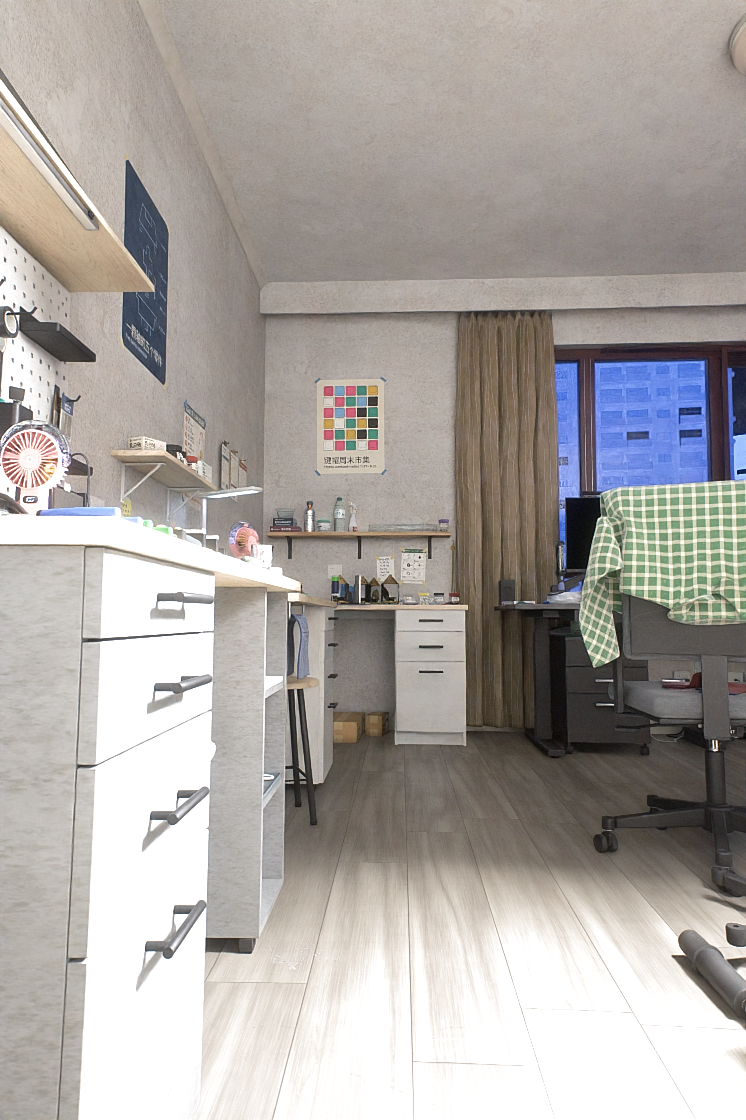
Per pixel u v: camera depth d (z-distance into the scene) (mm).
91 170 2086
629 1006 1322
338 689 4507
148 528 754
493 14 2563
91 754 659
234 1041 1206
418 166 3389
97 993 666
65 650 665
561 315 4639
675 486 1960
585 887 1887
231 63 2784
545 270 4384
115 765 700
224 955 1503
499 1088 1092
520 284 4473
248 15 2571
